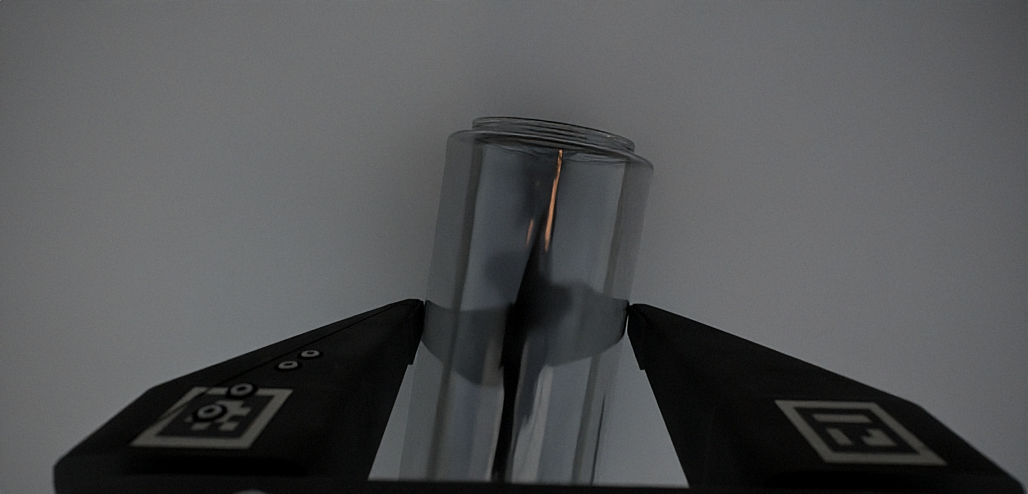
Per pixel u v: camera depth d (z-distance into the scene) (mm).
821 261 226
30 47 201
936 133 225
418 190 214
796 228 225
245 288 212
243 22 205
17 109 202
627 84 216
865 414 99
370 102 210
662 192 220
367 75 209
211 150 208
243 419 94
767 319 227
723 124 220
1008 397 236
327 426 96
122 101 205
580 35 213
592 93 215
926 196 227
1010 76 226
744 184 222
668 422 136
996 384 236
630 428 227
